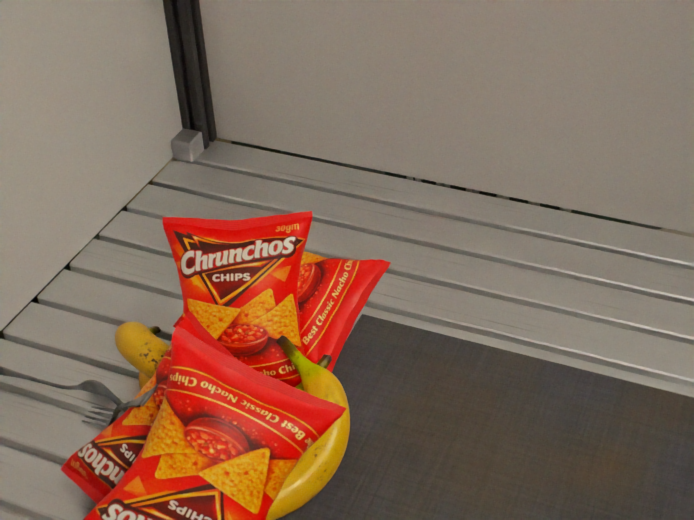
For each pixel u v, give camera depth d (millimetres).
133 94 1117
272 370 875
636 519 793
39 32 947
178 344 730
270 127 1216
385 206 1135
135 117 1131
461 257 1059
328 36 1107
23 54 933
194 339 735
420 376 922
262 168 1203
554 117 1059
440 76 1083
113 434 801
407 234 1093
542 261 1050
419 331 969
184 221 908
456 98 1091
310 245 1083
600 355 940
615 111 1028
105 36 1045
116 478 782
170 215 1134
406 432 871
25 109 953
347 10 1079
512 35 1022
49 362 955
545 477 828
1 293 980
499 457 846
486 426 873
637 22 964
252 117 1217
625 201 1086
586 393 900
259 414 721
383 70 1106
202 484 708
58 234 1045
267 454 717
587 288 1014
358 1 1067
